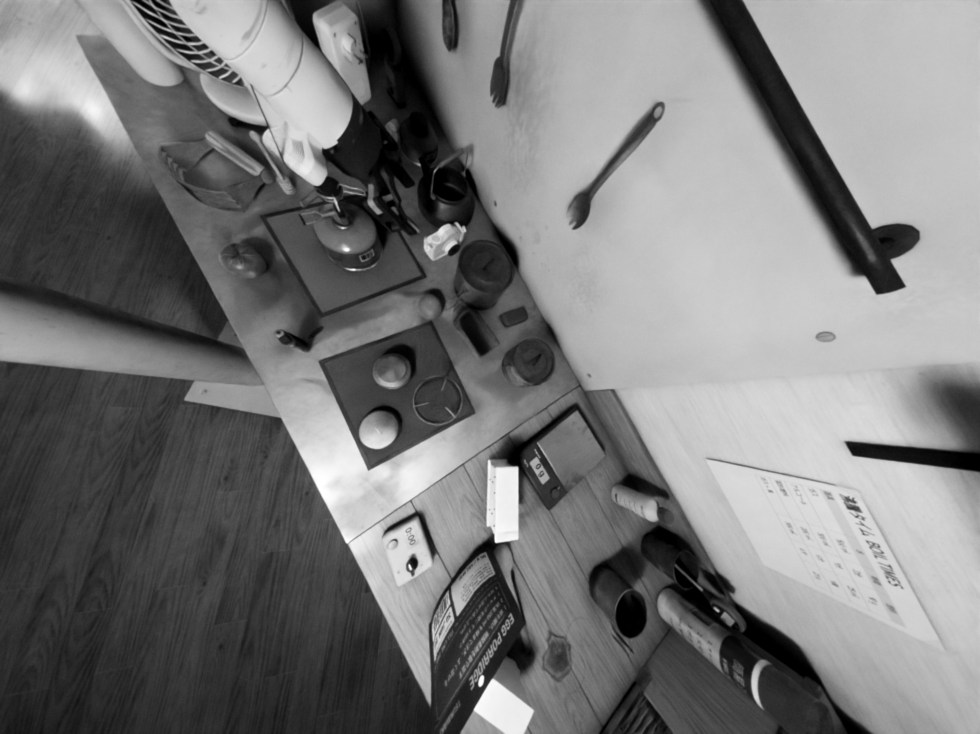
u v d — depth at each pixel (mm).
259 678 948
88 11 376
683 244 302
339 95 251
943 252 179
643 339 407
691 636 499
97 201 1055
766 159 223
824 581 356
